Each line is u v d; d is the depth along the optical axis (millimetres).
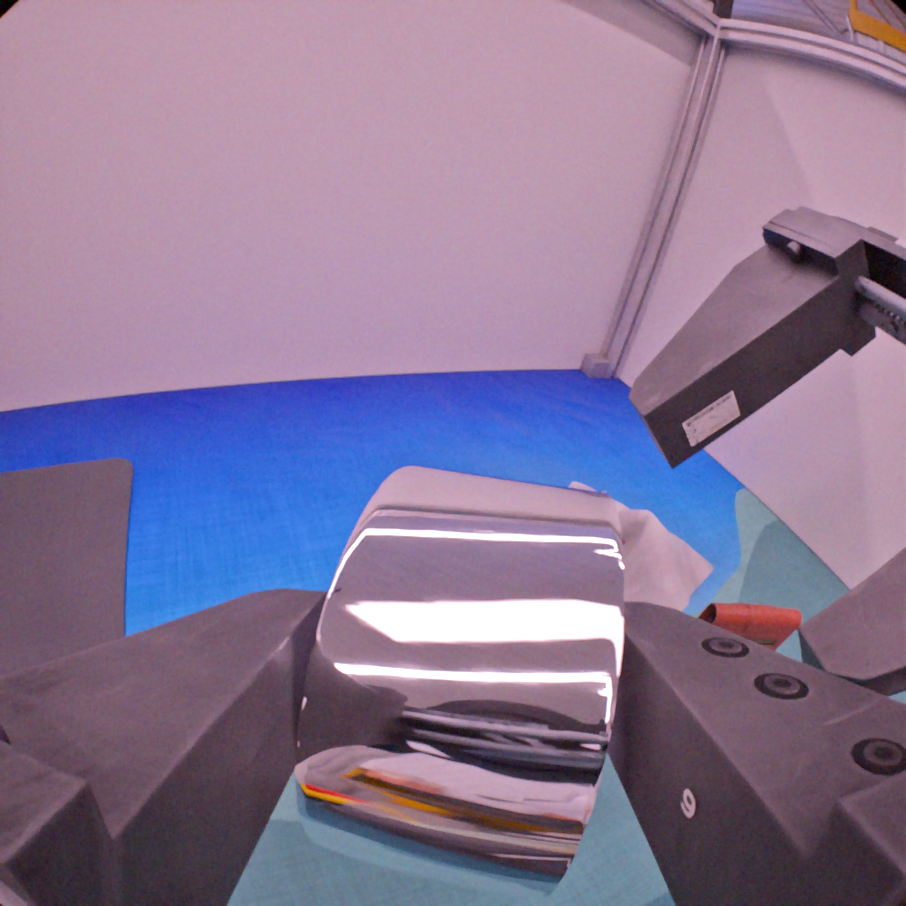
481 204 634
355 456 575
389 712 72
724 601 493
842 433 546
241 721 53
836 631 65
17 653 277
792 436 619
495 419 705
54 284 449
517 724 69
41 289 443
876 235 101
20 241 395
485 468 606
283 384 673
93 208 423
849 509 545
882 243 98
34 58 259
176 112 403
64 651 296
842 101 416
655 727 61
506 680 72
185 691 51
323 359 688
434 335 743
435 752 69
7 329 444
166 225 479
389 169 553
